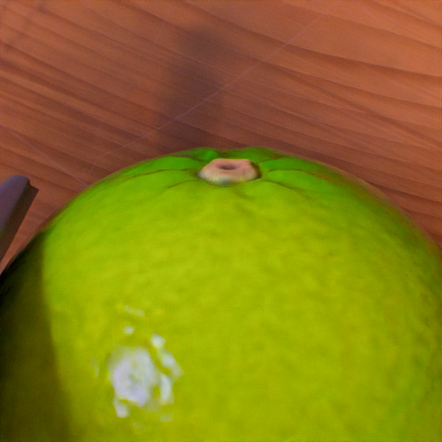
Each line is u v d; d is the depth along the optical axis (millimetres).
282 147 116
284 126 114
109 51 107
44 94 109
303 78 111
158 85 110
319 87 112
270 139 115
